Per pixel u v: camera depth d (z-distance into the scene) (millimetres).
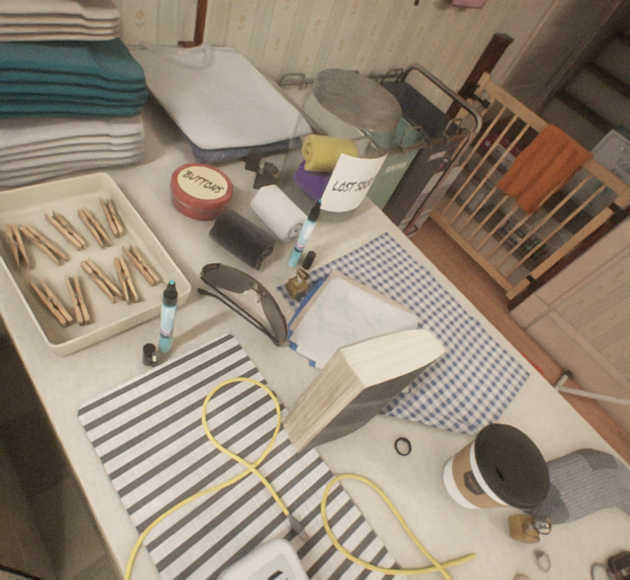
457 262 2290
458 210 2207
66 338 464
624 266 1715
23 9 465
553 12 1942
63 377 441
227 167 742
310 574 402
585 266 1809
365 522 448
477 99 1920
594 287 1827
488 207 2370
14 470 1053
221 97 799
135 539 378
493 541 485
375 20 1287
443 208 2431
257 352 535
